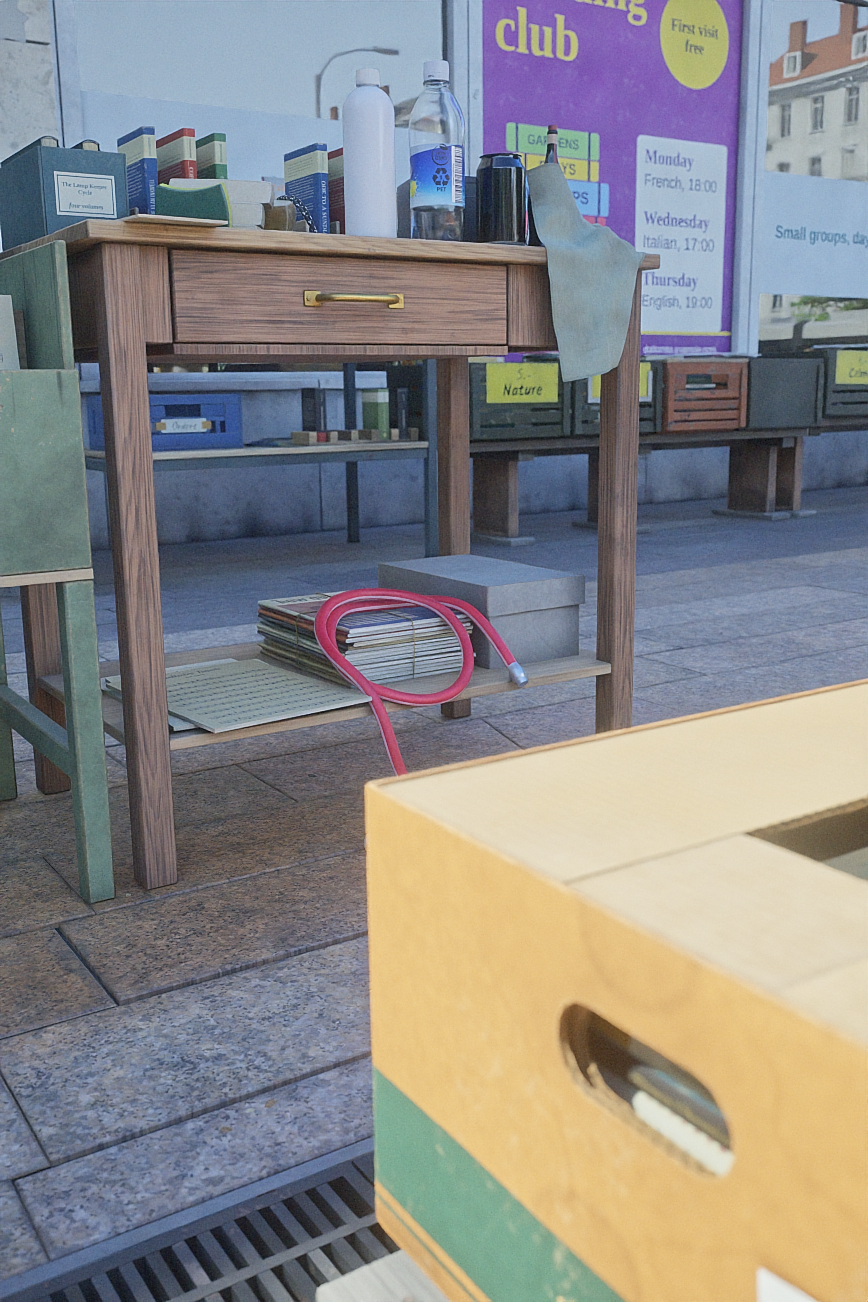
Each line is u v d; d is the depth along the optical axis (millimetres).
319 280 1454
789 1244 392
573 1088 480
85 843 1406
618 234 5987
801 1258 388
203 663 1823
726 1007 404
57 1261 841
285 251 1426
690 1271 433
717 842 526
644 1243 453
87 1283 827
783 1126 388
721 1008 406
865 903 462
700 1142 474
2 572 1304
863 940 431
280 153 4981
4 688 1728
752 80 6226
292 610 1807
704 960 413
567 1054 487
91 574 1356
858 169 7384
